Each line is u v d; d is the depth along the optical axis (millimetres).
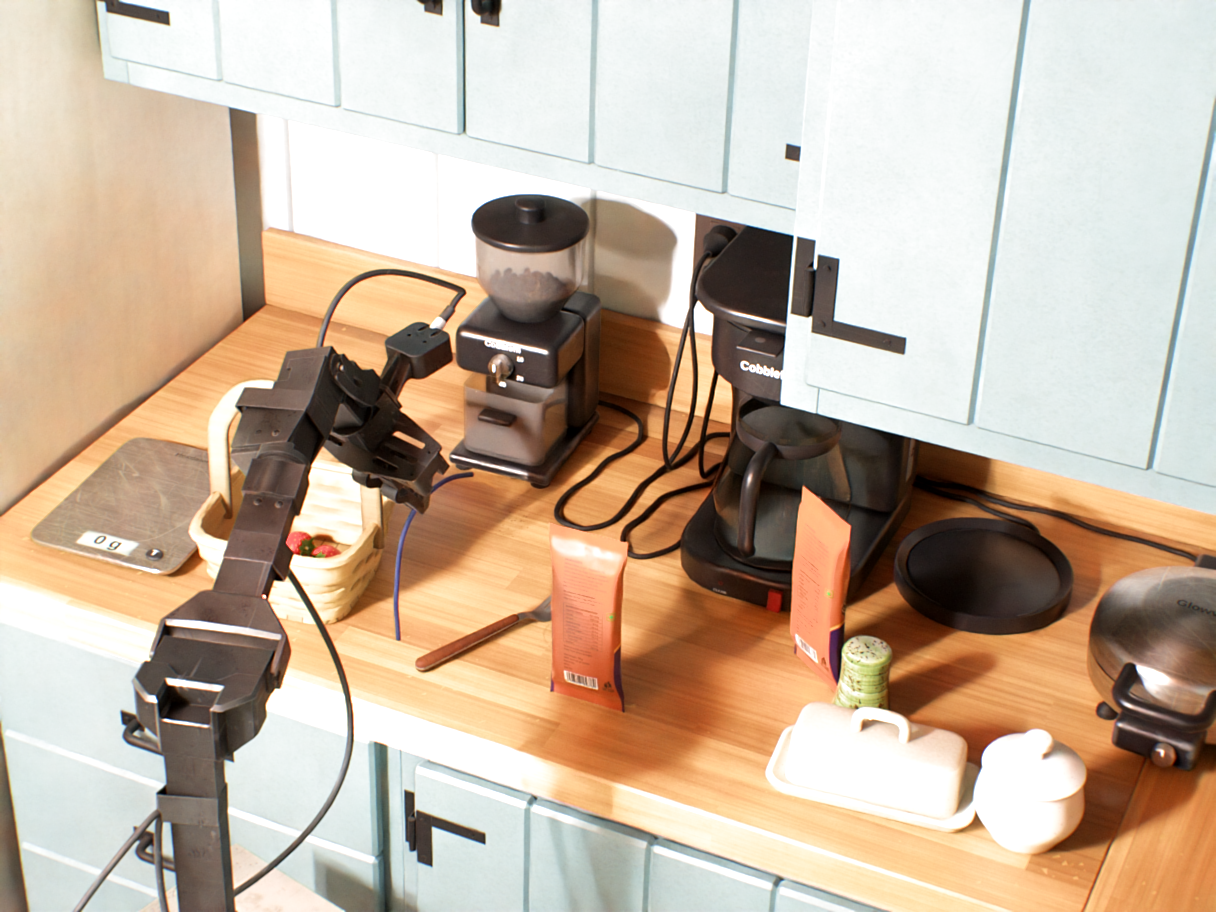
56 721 2401
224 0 2214
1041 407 1717
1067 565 2339
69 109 2348
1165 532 2419
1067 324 1674
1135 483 1739
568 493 2456
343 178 2681
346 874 2323
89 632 2271
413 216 2664
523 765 2102
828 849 1999
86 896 1712
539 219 2386
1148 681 2090
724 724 2141
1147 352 1658
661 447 2549
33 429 2432
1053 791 1953
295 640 2231
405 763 2236
